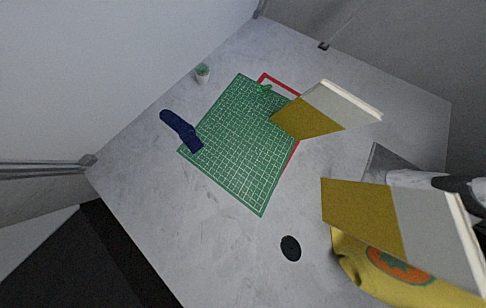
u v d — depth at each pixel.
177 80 0.590
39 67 0.226
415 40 0.671
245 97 0.562
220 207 0.407
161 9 0.330
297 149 0.478
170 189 0.426
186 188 0.427
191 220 0.393
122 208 0.404
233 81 0.595
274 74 0.616
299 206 0.408
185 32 0.444
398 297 0.239
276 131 0.502
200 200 0.414
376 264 0.275
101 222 1.148
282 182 0.435
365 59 0.847
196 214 0.399
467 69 0.629
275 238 0.377
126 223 0.390
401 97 0.568
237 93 0.570
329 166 0.455
